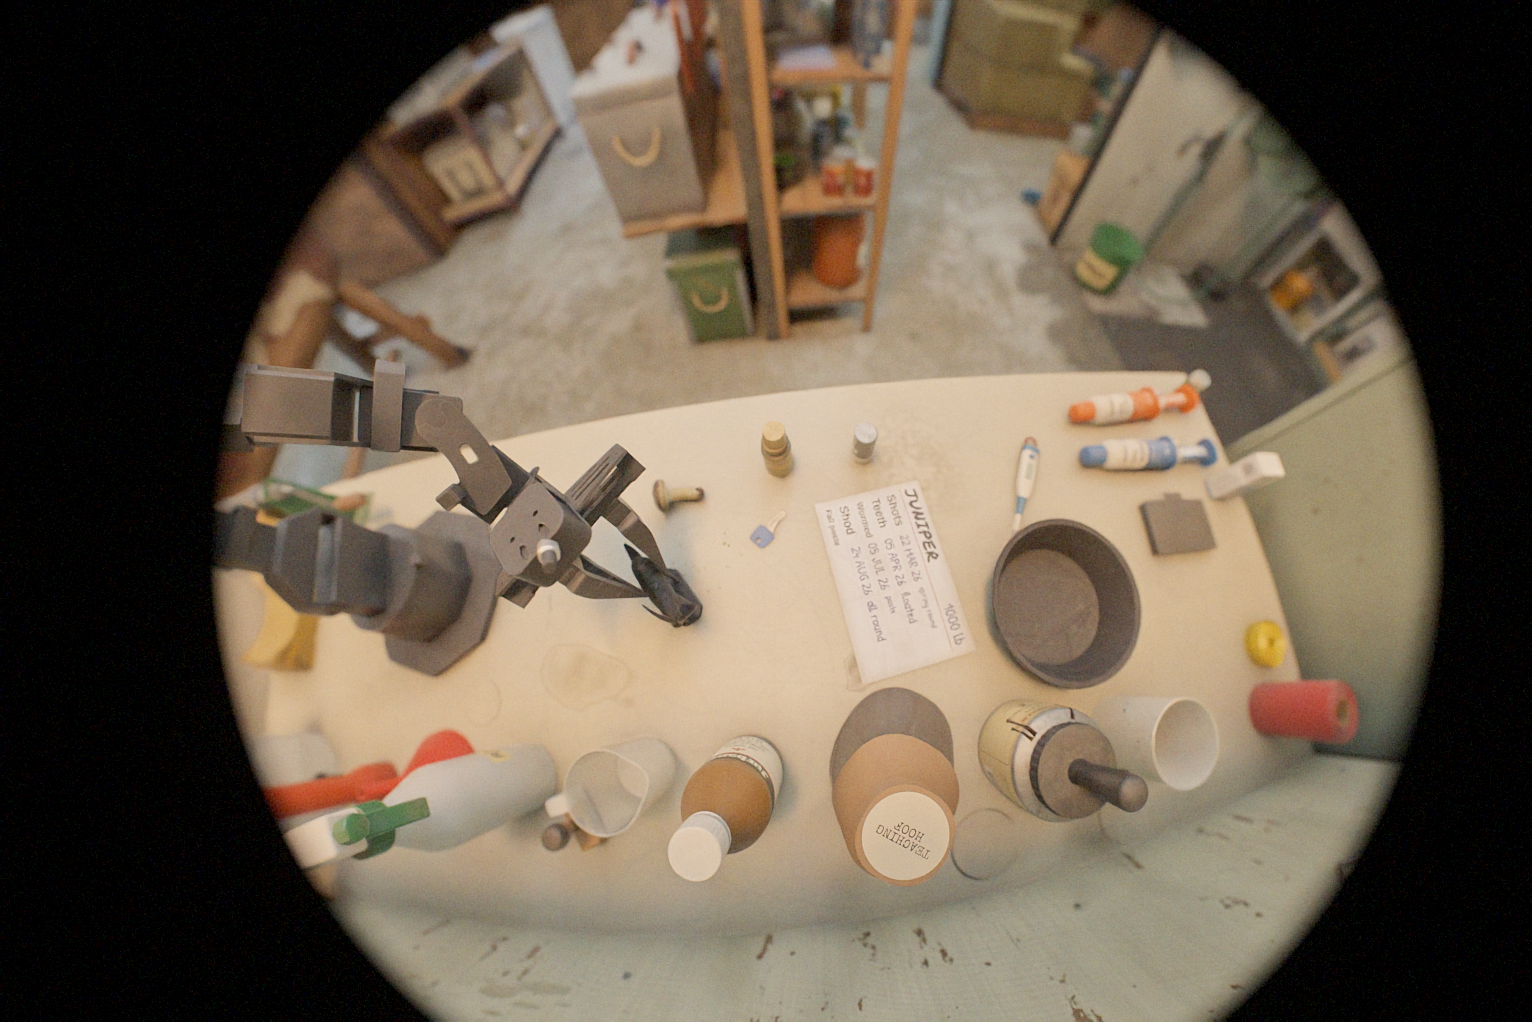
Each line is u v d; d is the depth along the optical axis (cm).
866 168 101.9
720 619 39.3
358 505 36.9
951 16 201.7
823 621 39.4
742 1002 21.8
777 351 160.5
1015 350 163.3
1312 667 37.4
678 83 74.0
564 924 29.8
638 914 30.6
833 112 118.1
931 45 244.4
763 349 160.9
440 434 19.1
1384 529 28.1
